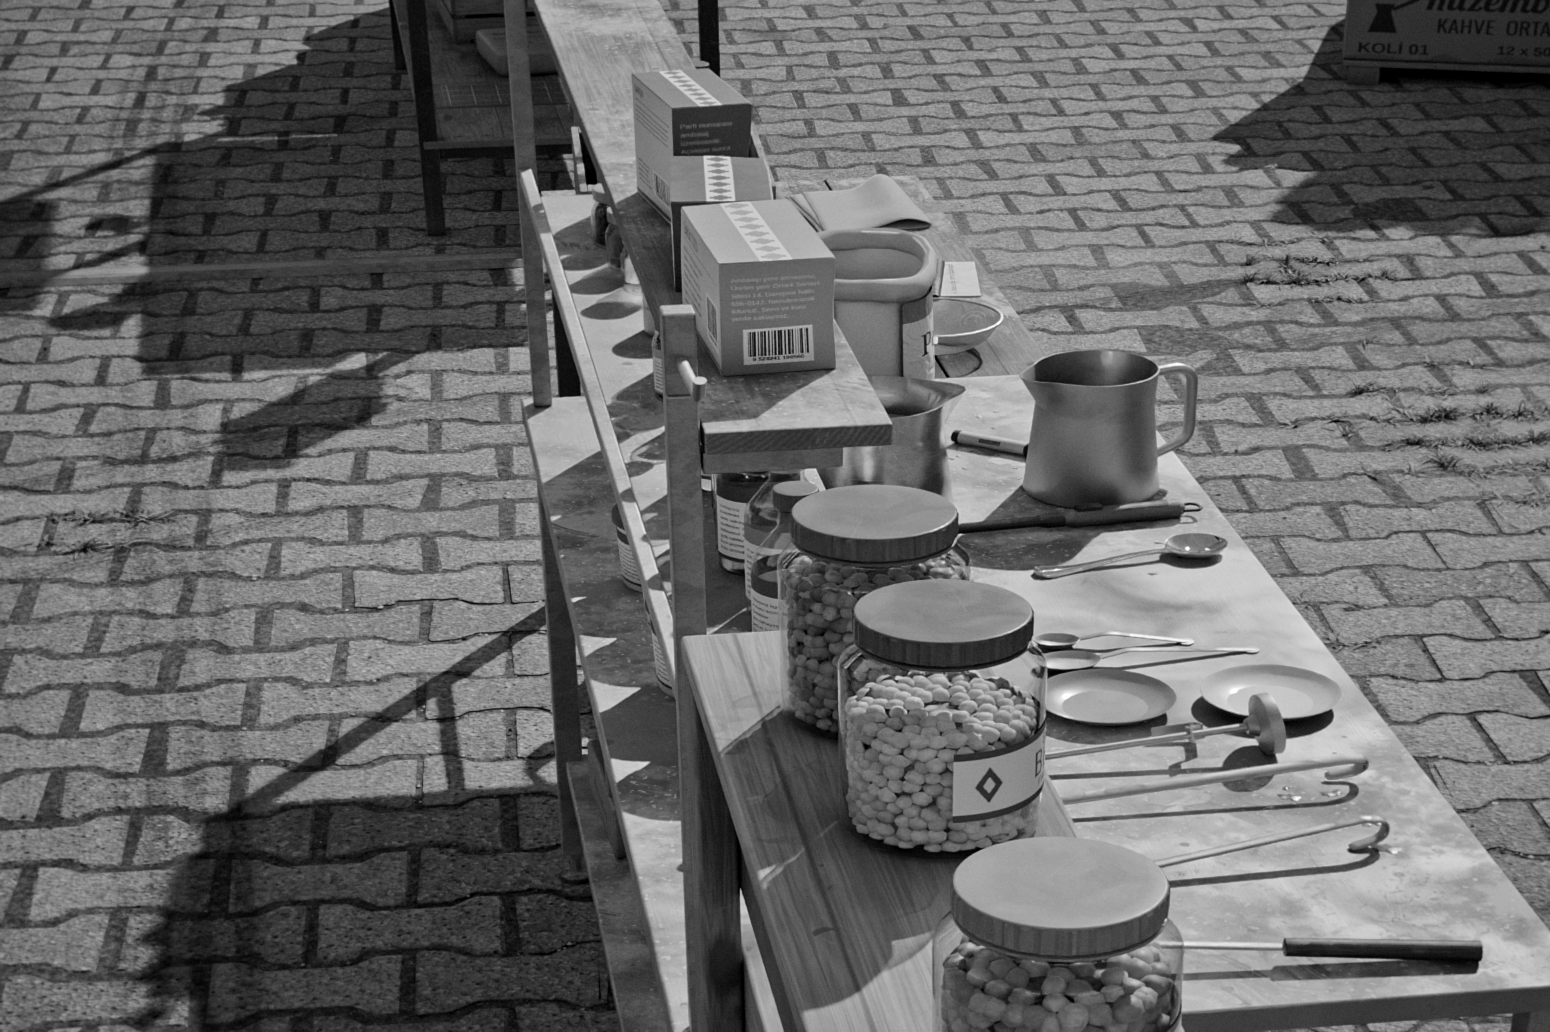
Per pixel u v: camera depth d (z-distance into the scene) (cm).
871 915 139.7
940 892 141.6
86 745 431.8
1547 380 568.1
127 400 561.6
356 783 420.2
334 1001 368.0
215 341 592.0
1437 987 236.5
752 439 202.8
